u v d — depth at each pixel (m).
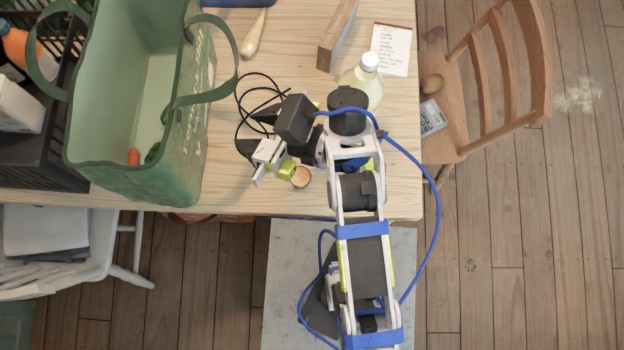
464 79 2.074
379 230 0.680
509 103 1.253
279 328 1.082
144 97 1.216
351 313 0.660
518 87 2.070
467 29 2.140
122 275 1.537
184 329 1.784
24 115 1.094
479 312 1.820
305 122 0.721
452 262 1.869
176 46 1.242
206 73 1.118
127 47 1.109
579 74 2.096
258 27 1.242
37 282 1.143
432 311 1.819
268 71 1.243
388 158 1.189
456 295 1.836
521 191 1.948
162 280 1.830
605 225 1.916
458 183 1.952
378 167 0.693
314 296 1.093
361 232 0.679
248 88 1.230
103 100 1.000
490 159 1.981
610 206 1.938
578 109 2.051
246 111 1.203
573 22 2.168
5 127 1.133
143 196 1.059
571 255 1.882
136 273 1.664
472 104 2.044
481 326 1.806
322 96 1.228
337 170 0.760
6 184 1.108
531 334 1.799
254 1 1.256
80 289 1.812
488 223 1.911
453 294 1.836
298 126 0.710
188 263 1.849
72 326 1.774
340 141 0.709
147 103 1.212
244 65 1.246
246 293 1.824
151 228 1.881
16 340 1.618
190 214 1.715
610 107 2.058
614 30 2.165
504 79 1.297
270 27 1.277
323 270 1.109
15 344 1.610
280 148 0.769
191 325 1.789
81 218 1.358
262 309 1.810
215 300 1.815
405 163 1.186
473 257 1.875
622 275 1.863
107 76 1.016
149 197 1.051
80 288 1.813
